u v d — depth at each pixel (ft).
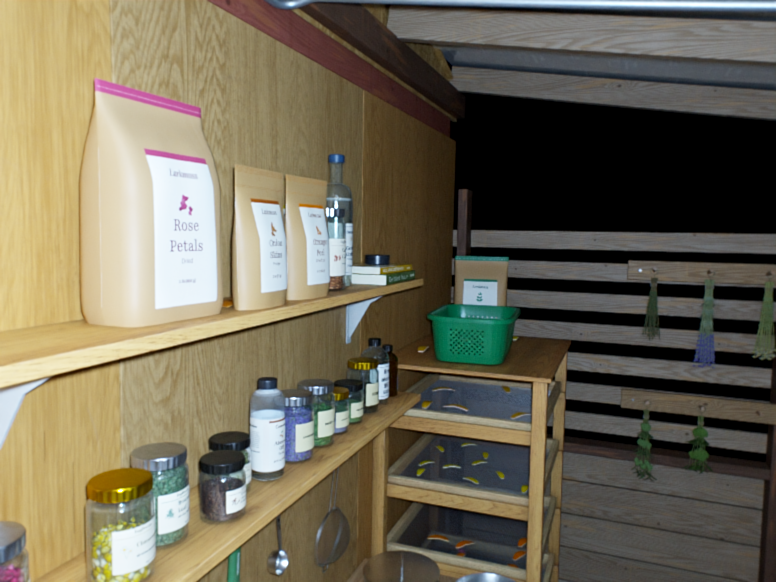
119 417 3.058
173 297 2.742
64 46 2.668
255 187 3.285
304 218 3.738
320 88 4.837
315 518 5.135
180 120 2.938
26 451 2.593
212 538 3.020
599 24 5.355
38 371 1.962
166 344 2.499
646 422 7.618
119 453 3.071
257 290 3.228
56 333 2.421
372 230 5.972
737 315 7.620
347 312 5.484
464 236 8.404
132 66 3.026
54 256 2.667
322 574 5.318
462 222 8.398
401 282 5.158
